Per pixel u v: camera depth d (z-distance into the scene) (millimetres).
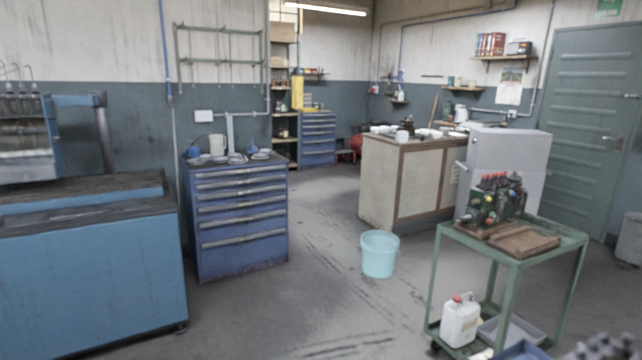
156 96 2469
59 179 1990
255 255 2689
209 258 2509
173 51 2444
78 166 2355
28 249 1551
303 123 5412
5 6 1975
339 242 3230
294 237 3305
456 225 1786
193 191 2323
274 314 2241
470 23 4334
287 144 5859
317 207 4068
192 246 2671
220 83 2656
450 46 4643
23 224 1521
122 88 2356
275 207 2659
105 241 1696
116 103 2363
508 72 3971
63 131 2263
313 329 2118
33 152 1935
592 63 3244
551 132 3638
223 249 2543
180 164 2675
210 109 2672
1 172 1694
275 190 2619
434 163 3361
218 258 2543
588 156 3362
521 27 3784
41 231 1555
